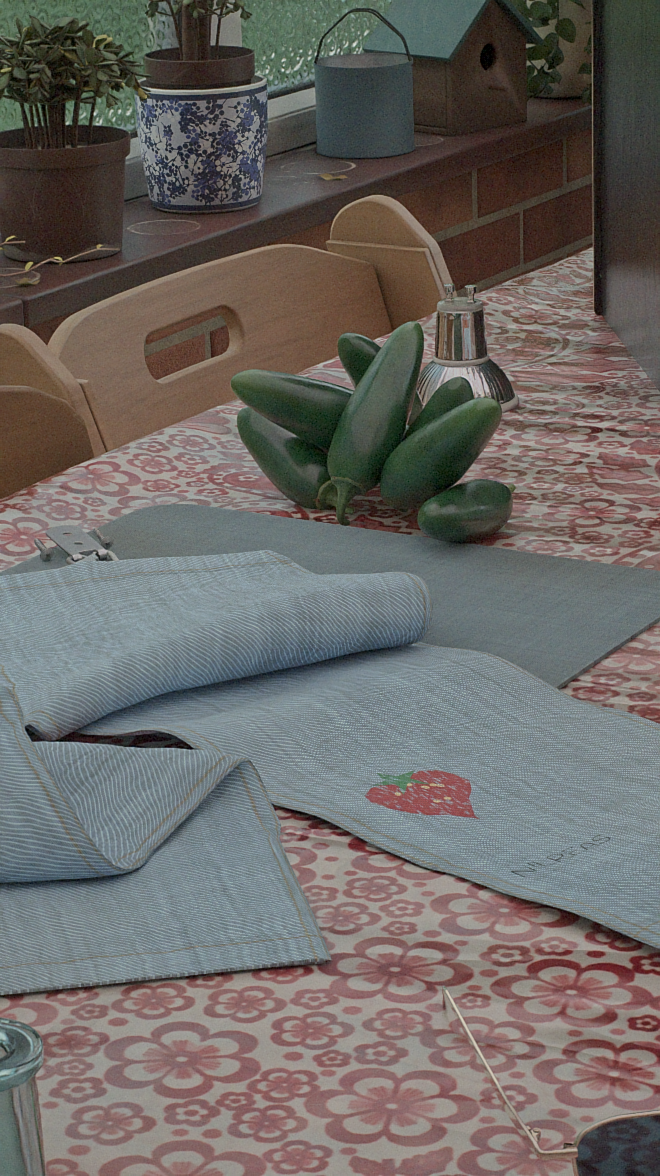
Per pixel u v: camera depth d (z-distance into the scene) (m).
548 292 1.971
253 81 3.068
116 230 2.833
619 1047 0.950
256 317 2.007
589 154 3.689
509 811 1.131
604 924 1.025
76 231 2.800
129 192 3.101
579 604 1.362
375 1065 0.943
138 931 1.038
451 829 1.116
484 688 1.243
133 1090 0.933
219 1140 0.901
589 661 1.289
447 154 3.310
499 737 1.199
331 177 3.188
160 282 1.934
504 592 1.382
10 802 1.077
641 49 1.726
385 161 3.273
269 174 3.221
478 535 1.454
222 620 1.255
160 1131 0.907
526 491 1.545
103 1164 0.889
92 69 2.762
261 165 3.039
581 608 1.356
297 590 1.289
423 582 1.299
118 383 1.870
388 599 1.285
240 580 1.401
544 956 1.015
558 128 3.528
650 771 1.163
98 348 1.856
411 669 1.256
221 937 1.032
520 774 1.164
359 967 1.012
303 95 3.389
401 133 3.298
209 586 1.392
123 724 1.226
